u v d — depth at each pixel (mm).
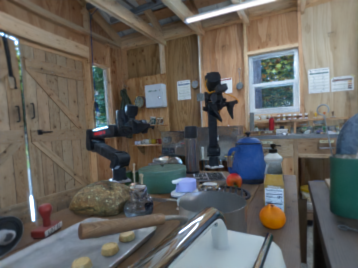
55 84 2679
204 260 144
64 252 438
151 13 3051
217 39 2993
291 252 411
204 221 127
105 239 488
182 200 500
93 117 3062
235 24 2878
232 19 2803
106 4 2252
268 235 160
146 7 2552
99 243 471
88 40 3009
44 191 2541
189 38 3163
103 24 3283
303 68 2586
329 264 424
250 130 2492
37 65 2467
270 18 2695
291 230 498
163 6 3020
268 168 779
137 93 3486
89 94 3041
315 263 974
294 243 442
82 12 2985
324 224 582
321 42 2488
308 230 2023
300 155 2055
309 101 2585
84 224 296
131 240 476
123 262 405
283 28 2643
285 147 2102
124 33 3597
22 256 430
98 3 2166
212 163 1318
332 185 647
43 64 2528
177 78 3290
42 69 2517
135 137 3568
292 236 471
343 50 2405
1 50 2186
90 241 481
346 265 412
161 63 3284
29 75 2407
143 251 440
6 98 2212
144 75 3533
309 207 2116
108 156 1084
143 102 3367
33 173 2431
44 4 2568
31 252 443
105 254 418
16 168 2279
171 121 3388
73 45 2795
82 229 289
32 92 2434
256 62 7307
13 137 2243
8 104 2226
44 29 2551
